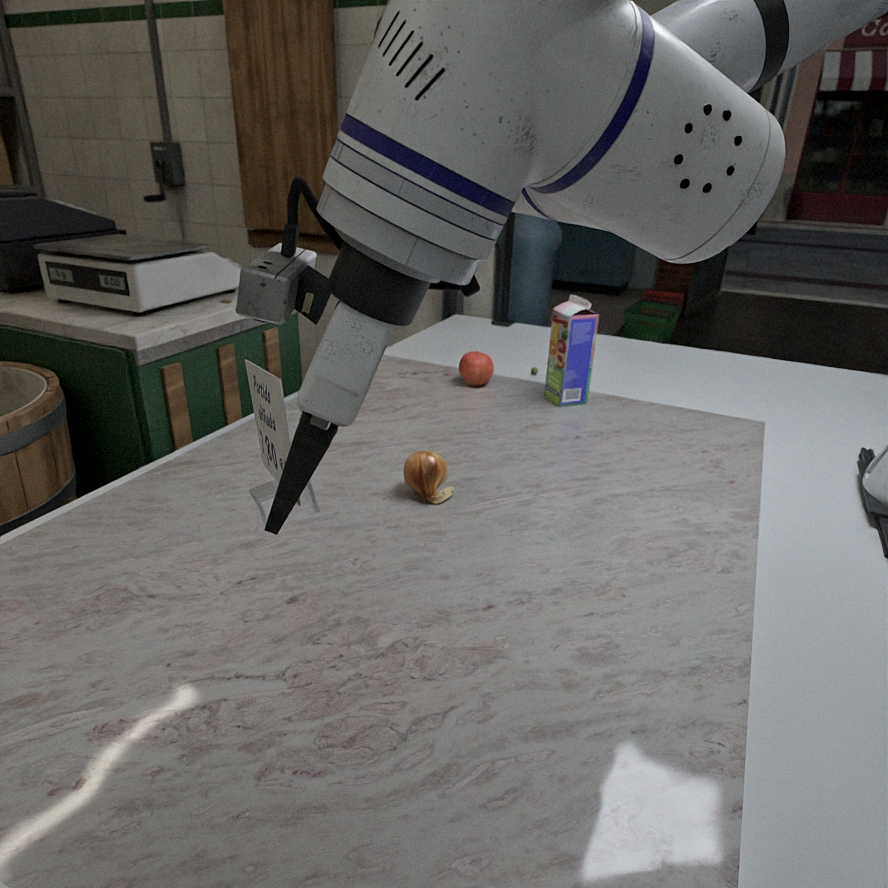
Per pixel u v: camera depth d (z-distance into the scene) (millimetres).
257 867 496
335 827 527
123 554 862
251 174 2352
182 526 928
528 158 321
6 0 2589
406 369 1604
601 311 5312
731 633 754
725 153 343
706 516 995
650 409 1402
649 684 678
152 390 1175
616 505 1018
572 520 973
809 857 516
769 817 547
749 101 355
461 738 609
